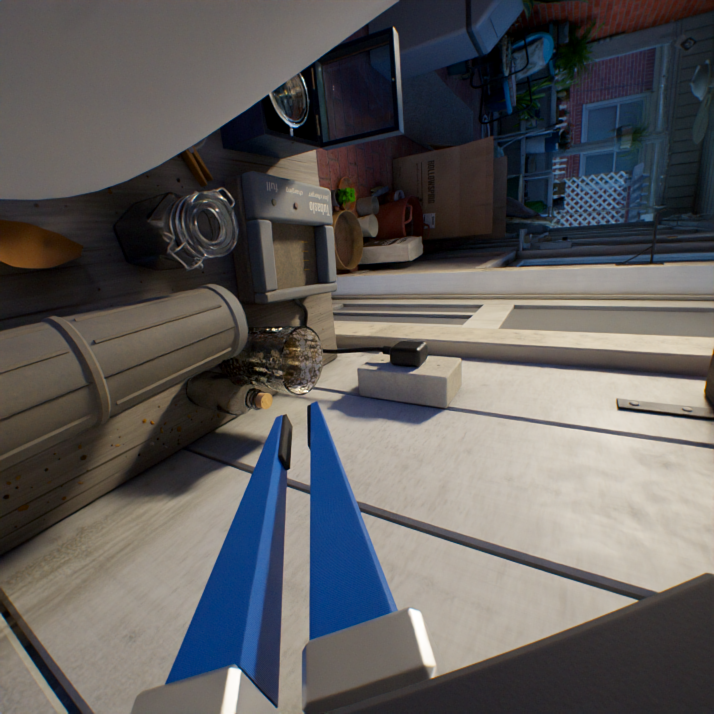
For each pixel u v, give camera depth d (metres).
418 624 0.059
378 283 1.718
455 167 2.333
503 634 0.174
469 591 0.198
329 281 0.503
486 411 0.396
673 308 1.080
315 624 0.067
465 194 2.329
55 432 0.195
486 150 2.171
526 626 0.176
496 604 0.189
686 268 1.115
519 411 0.388
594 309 1.196
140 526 0.275
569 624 0.174
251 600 0.078
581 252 2.166
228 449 0.375
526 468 0.296
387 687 0.052
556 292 1.339
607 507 0.244
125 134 0.052
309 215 0.451
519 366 0.510
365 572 0.074
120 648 0.184
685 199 4.764
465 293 1.520
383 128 0.401
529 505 0.256
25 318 0.256
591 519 0.236
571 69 4.347
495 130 5.386
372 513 0.273
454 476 0.297
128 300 0.320
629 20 4.225
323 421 0.144
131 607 0.208
